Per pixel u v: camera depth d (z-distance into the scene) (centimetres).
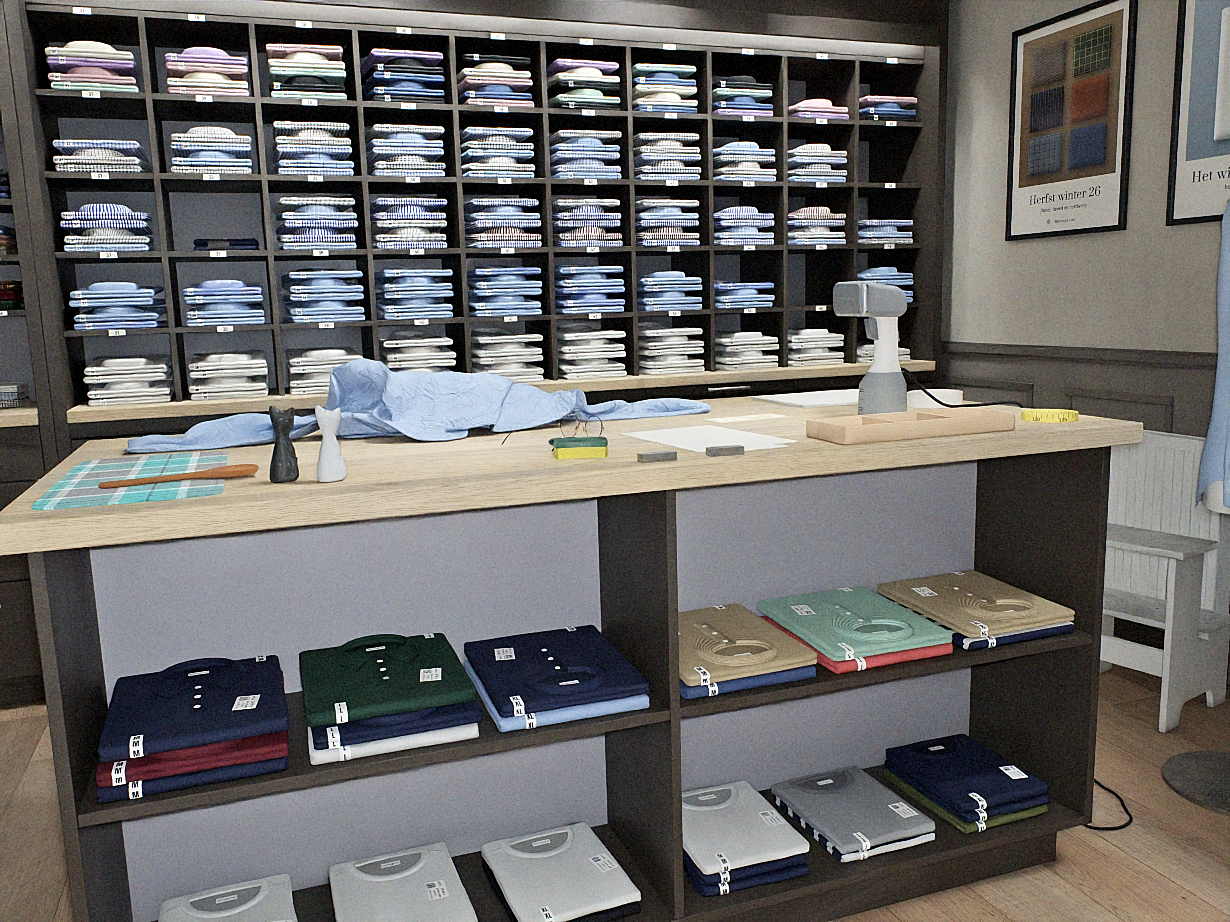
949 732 232.0
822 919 189.1
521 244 345.9
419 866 179.3
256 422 194.8
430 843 192.0
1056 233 348.6
